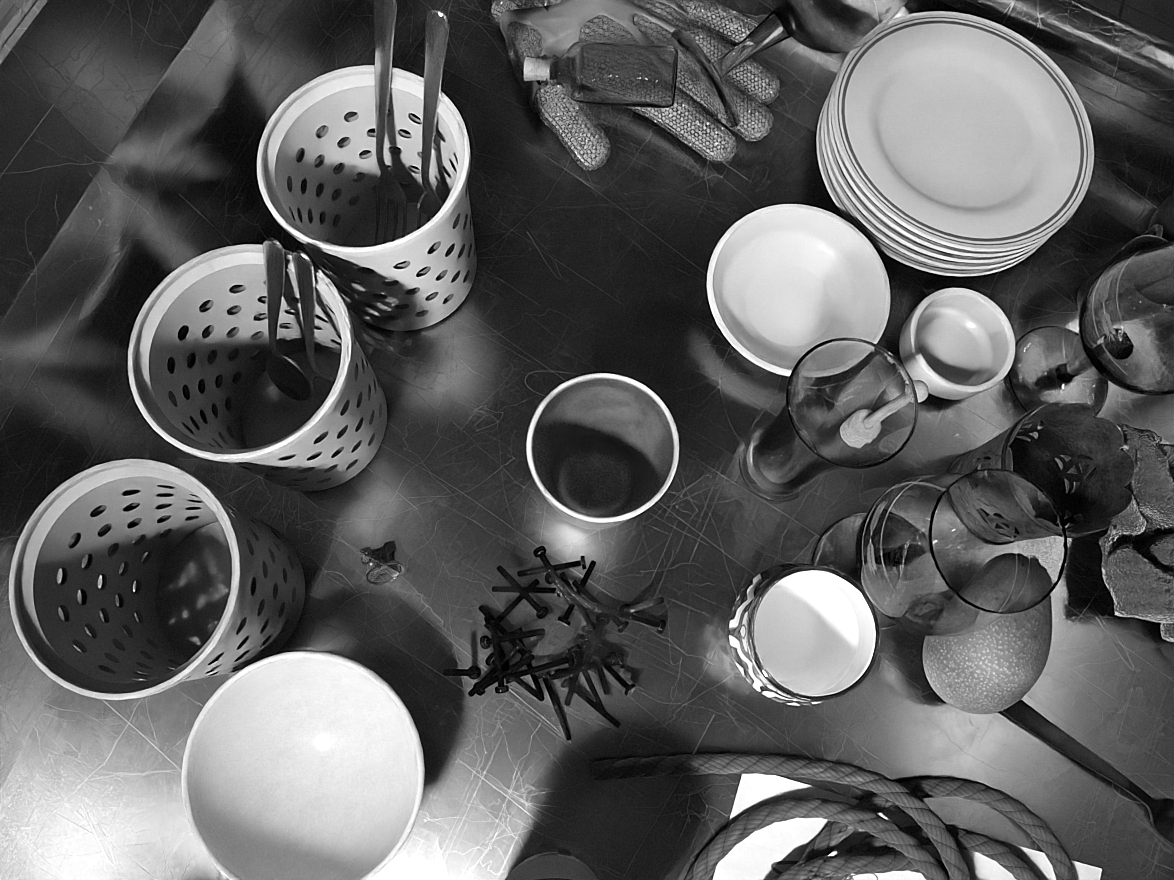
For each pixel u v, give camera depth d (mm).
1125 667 527
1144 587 494
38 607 388
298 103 449
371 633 513
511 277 571
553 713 507
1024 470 552
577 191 588
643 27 588
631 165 595
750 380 561
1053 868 491
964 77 572
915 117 562
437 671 510
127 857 476
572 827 492
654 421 464
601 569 528
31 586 387
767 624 518
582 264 576
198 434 443
